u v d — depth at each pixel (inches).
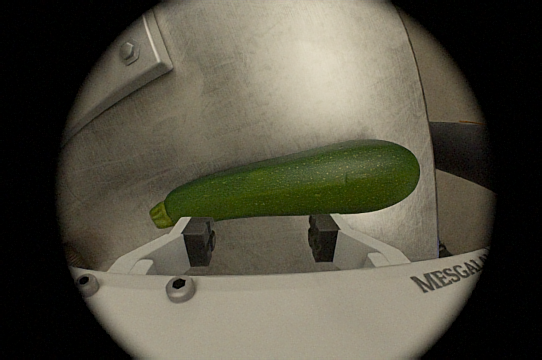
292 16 4.83
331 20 4.84
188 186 5.43
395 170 4.18
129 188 6.59
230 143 6.04
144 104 5.64
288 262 7.53
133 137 5.99
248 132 5.92
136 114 5.74
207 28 4.94
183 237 3.03
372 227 6.97
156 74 5.07
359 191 4.31
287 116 5.76
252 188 4.85
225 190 5.06
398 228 6.98
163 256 2.72
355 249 2.96
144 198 6.71
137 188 6.58
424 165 6.17
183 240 3.03
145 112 5.73
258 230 7.07
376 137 5.91
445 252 43.08
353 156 4.34
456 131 15.18
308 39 5.04
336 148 4.61
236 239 7.21
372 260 2.43
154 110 5.71
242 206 5.07
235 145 6.06
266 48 5.14
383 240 7.16
